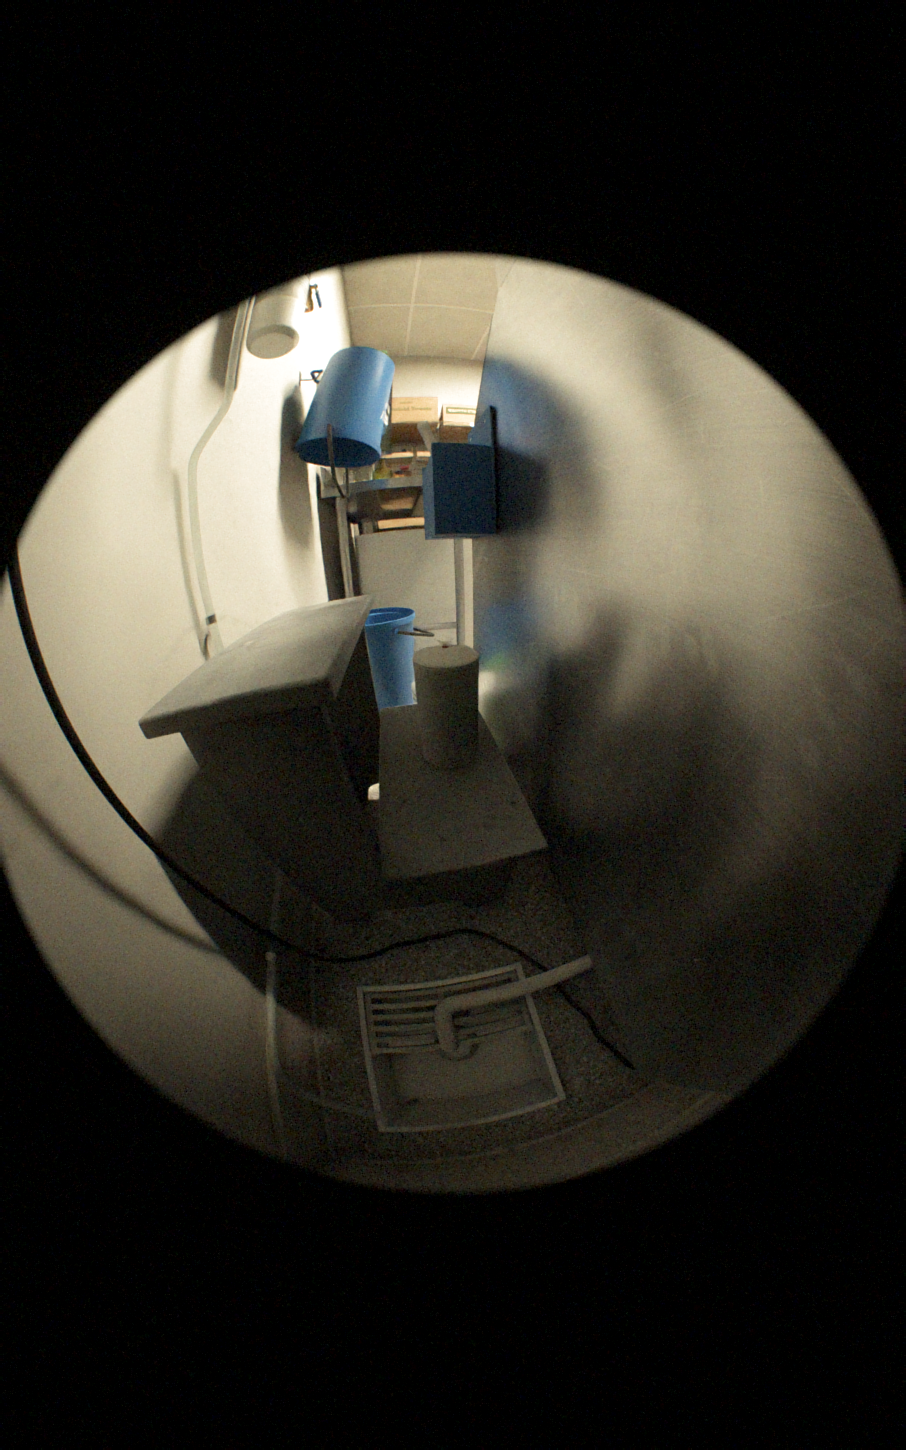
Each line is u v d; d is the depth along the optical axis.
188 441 0.111
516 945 0.390
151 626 0.164
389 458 1.282
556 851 0.356
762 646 0.076
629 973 0.169
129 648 0.136
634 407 0.076
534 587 0.321
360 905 0.384
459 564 1.032
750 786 0.090
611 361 0.057
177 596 0.200
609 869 0.232
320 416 0.353
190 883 0.144
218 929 0.188
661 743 0.166
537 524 0.270
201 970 0.128
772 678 0.073
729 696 0.104
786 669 0.064
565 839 0.329
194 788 0.231
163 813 0.170
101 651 0.099
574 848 0.306
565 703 0.303
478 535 0.414
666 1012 0.102
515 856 0.312
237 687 0.149
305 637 0.235
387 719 0.571
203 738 0.173
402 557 1.034
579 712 0.277
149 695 0.169
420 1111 0.139
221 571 0.288
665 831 0.161
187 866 0.182
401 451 1.438
